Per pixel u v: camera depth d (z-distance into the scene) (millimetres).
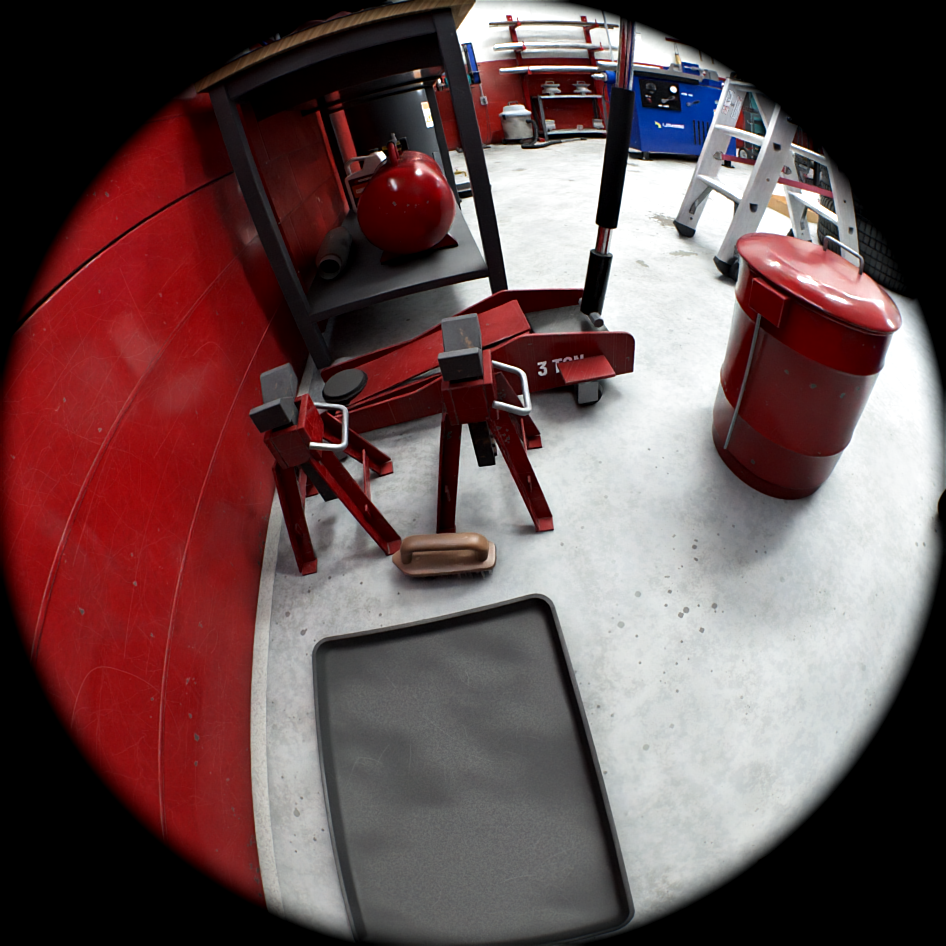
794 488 595
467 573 673
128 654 351
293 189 1094
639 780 421
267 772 491
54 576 267
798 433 518
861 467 620
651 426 796
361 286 1021
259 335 889
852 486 602
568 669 521
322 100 822
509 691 538
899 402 691
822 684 415
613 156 580
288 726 542
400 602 659
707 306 1044
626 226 1513
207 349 664
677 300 1080
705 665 500
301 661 614
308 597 690
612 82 2193
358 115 1580
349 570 712
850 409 445
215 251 692
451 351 516
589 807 409
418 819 432
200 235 629
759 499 644
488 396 569
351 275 1095
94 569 335
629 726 475
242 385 786
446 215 928
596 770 424
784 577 545
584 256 1338
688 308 1047
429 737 511
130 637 364
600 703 505
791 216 1198
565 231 1527
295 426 574
